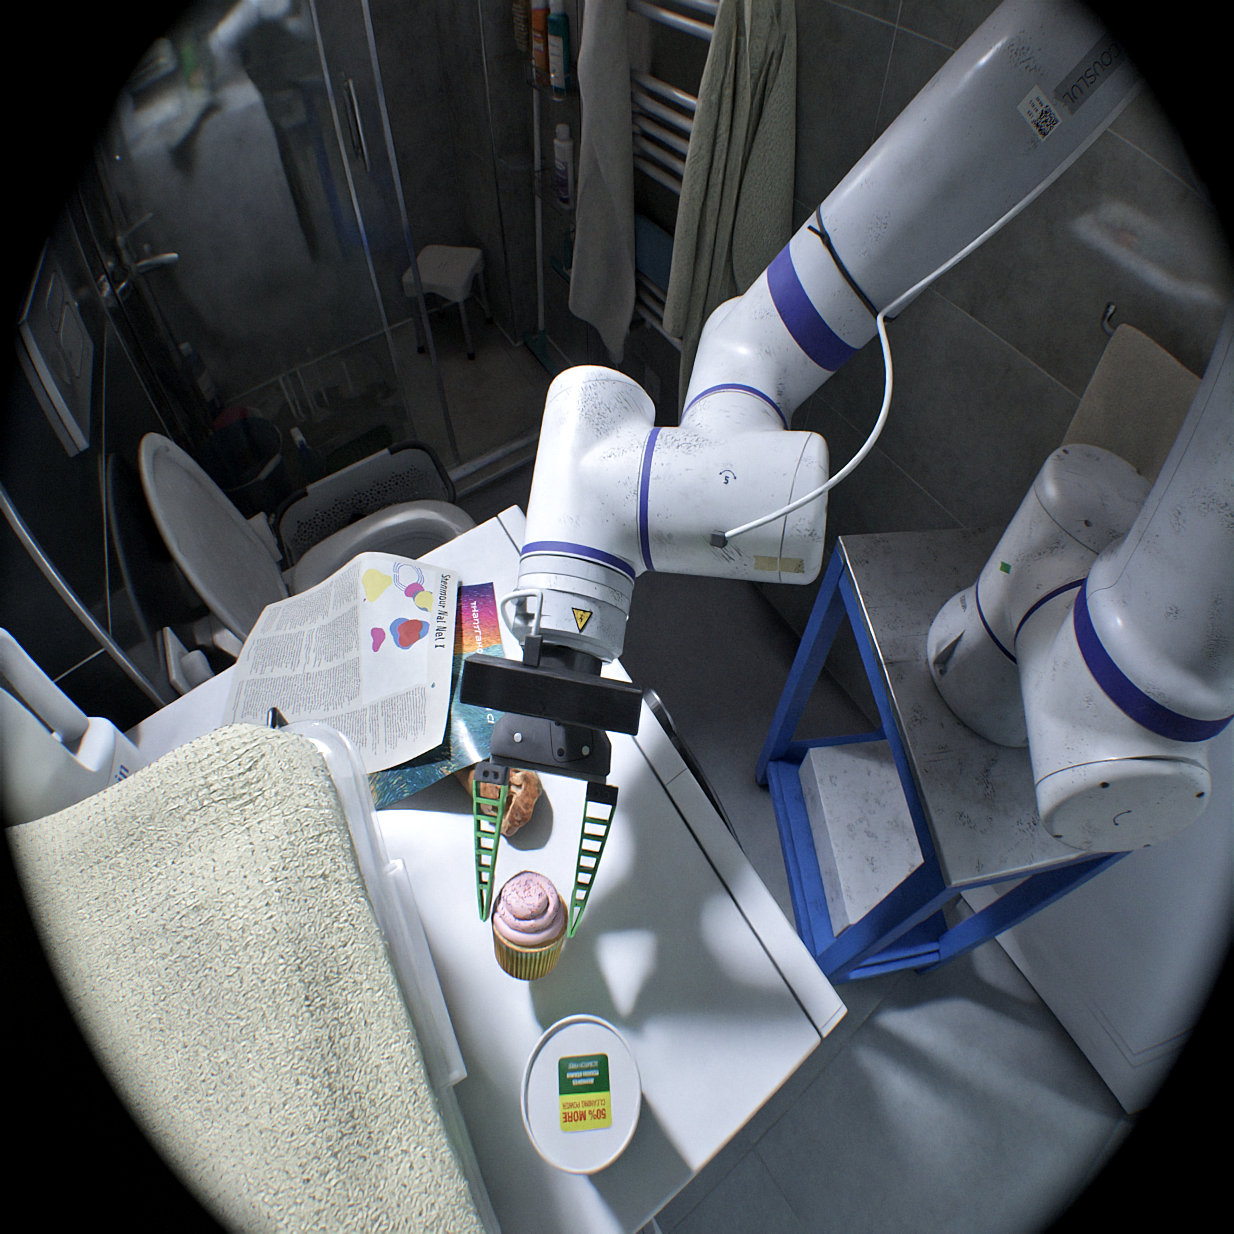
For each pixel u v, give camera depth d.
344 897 0.312
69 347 0.653
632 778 0.579
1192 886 0.798
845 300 0.438
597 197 1.511
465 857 0.534
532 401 2.225
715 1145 0.421
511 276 2.230
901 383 1.109
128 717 0.620
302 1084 0.238
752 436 0.441
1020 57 0.312
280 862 0.299
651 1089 0.441
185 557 0.796
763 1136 1.086
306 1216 0.205
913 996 1.223
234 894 0.276
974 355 0.959
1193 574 0.352
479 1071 0.444
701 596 1.792
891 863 1.135
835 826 1.174
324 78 1.132
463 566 0.715
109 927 0.279
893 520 1.255
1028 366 0.885
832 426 1.306
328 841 0.326
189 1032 0.255
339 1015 0.271
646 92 1.385
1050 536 0.576
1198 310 0.641
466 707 0.570
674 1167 0.413
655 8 1.140
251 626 0.943
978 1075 1.133
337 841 0.330
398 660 0.593
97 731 0.426
